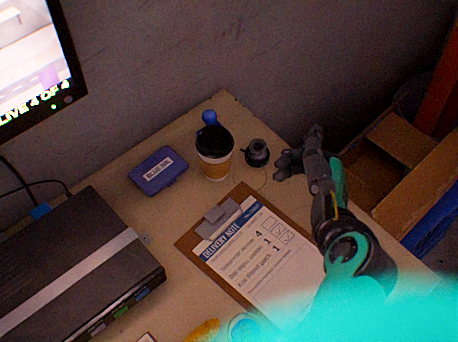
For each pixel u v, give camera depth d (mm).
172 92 1117
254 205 1060
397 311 86
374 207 1352
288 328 86
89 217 995
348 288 697
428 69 2083
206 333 915
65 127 976
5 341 884
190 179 1093
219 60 1155
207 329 918
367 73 1722
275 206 1064
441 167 1473
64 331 892
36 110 797
